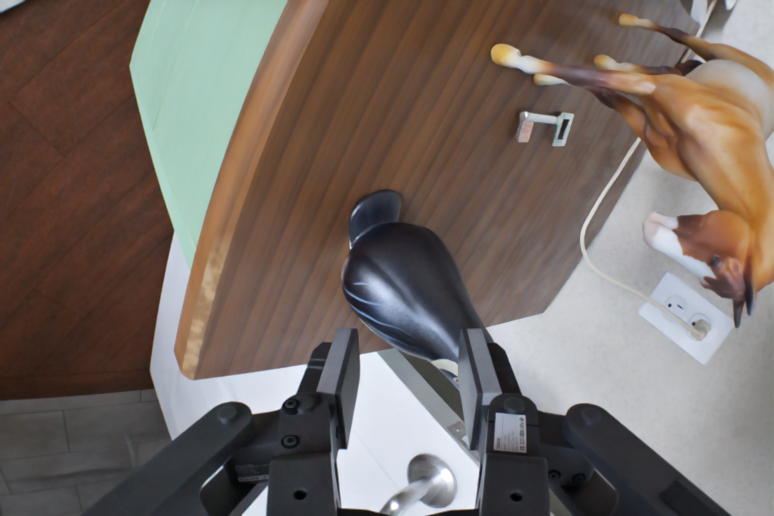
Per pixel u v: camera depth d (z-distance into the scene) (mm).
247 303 165
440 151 190
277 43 121
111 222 848
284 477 62
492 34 164
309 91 128
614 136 332
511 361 563
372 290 160
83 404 1046
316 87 129
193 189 215
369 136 157
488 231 270
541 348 534
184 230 233
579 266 506
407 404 397
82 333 932
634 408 434
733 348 359
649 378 427
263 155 131
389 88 149
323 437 78
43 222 717
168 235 985
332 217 170
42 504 1098
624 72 137
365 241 171
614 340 464
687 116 122
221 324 162
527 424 81
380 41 133
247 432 81
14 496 974
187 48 274
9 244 673
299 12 114
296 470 64
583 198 364
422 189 198
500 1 155
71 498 1204
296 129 134
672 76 130
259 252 154
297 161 142
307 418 84
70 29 557
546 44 193
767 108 133
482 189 234
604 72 140
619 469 65
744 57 154
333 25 118
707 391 374
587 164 323
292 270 172
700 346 384
